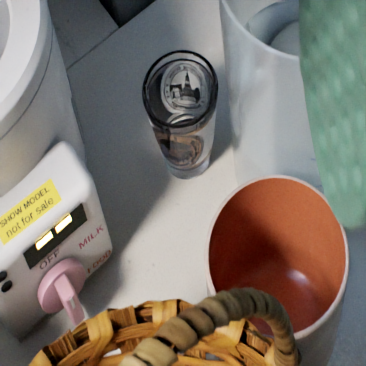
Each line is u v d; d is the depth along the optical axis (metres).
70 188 0.414
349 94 0.067
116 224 0.492
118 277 0.475
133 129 0.525
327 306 0.447
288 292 0.458
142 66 0.549
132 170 0.510
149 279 0.472
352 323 0.446
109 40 0.564
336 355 0.438
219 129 0.518
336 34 0.068
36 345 0.459
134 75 0.546
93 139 0.524
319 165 0.082
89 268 0.461
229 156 0.507
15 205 0.412
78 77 0.551
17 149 0.403
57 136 0.437
